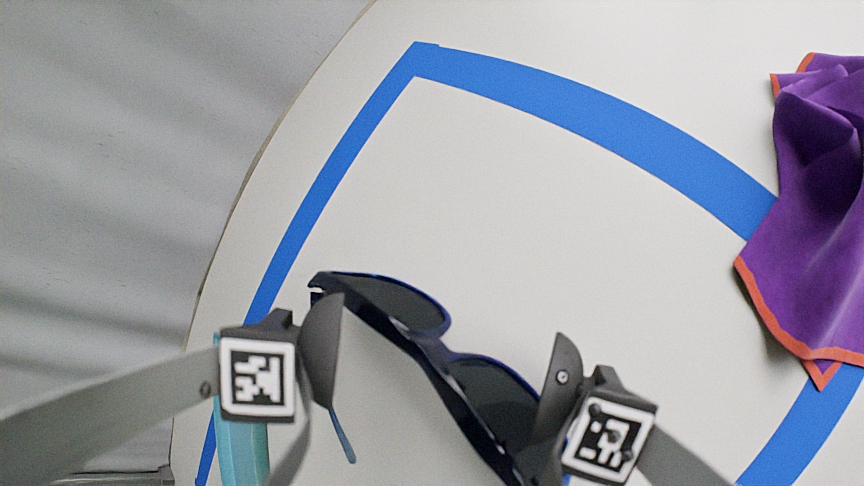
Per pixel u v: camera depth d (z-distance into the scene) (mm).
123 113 178
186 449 335
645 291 109
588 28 143
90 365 228
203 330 317
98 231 202
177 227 281
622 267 116
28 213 118
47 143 115
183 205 280
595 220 126
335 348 82
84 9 85
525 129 153
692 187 103
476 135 168
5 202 92
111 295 241
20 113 80
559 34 153
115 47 131
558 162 141
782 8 62
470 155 168
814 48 53
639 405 56
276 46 254
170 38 171
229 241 311
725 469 64
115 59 139
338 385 180
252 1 202
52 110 107
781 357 63
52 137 118
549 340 126
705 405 81
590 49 141
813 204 57
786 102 59
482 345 141
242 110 281
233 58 234
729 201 91
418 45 216
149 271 279
